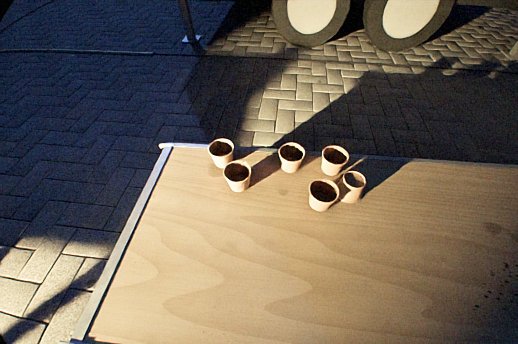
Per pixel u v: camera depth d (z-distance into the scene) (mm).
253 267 488
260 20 2295
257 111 1364
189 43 1967
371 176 639
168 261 495
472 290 458
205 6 2588
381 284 466
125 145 1191
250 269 485
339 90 1502
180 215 564
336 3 1607
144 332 414
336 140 1209
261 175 641
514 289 458
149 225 547
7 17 2589
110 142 1206
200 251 509
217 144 657
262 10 2486
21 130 1270
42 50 1890
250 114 1346
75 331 412
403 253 505
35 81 1599
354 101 1427
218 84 1559
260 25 2215
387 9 1613
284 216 563
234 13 2431
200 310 437
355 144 1190
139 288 461
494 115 1342
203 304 444
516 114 1351
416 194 602
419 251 508
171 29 2168
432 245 516
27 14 2538
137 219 554
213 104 1411
